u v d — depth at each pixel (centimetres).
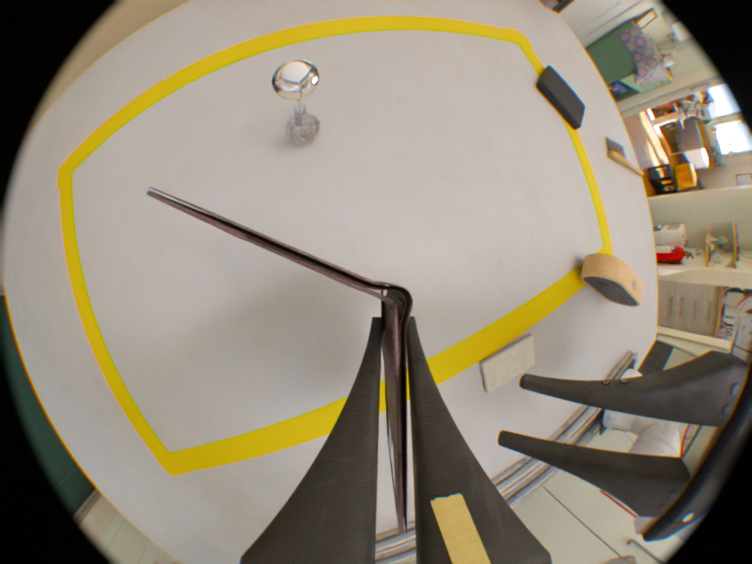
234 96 18.8
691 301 102.3
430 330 26.3
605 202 33.5
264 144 20.5
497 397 29.7
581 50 32.0
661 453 17.7
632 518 24.7
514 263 28.4
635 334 41.1
